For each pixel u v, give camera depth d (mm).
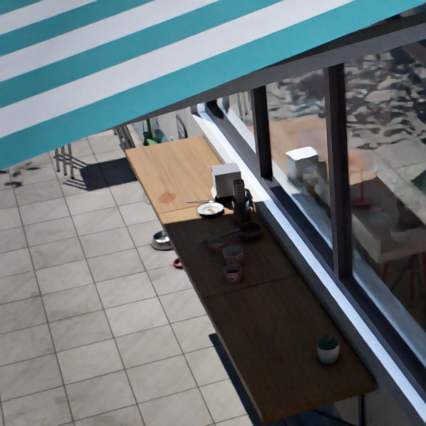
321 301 4068
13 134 1498
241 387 5072
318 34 1552
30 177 7262
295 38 1561
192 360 5281
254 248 4463
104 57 1690
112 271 6089
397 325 3837
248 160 5081
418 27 1730
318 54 1718
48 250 6330
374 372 3620
